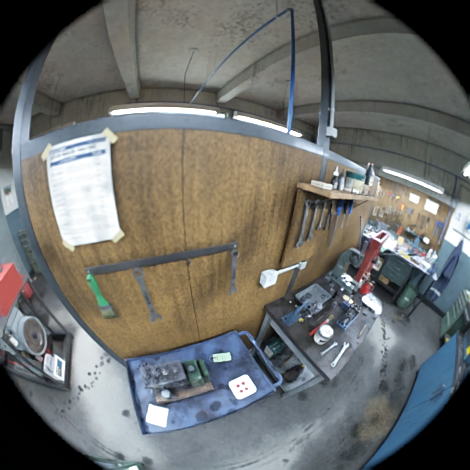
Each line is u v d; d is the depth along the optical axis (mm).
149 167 371
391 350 1084
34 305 921
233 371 647
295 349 811
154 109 1161
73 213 283
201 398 486
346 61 725
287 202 677
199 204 494
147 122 312
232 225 591
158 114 315
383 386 695
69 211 273
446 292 1108
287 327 835
